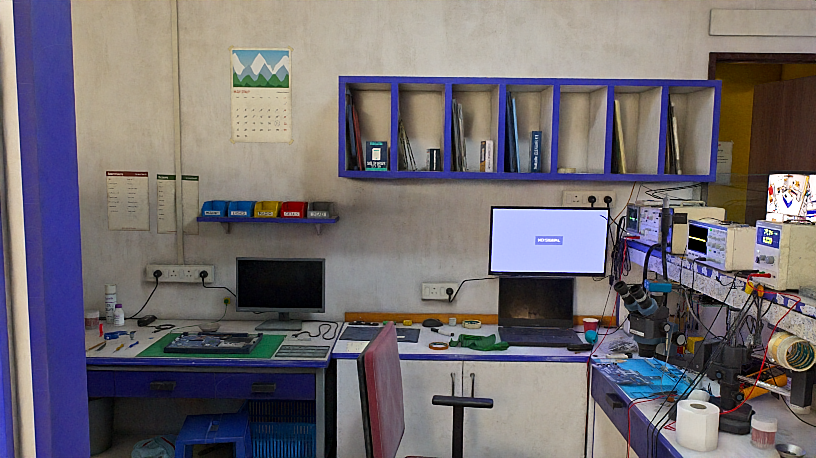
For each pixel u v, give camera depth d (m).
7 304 0.720
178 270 3.205
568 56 3.111
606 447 2.739
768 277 1.877
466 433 2.757
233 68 3.130
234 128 3.160
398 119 3.022
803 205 2.131
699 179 2.871
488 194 3.185
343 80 2.838
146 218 3.212
